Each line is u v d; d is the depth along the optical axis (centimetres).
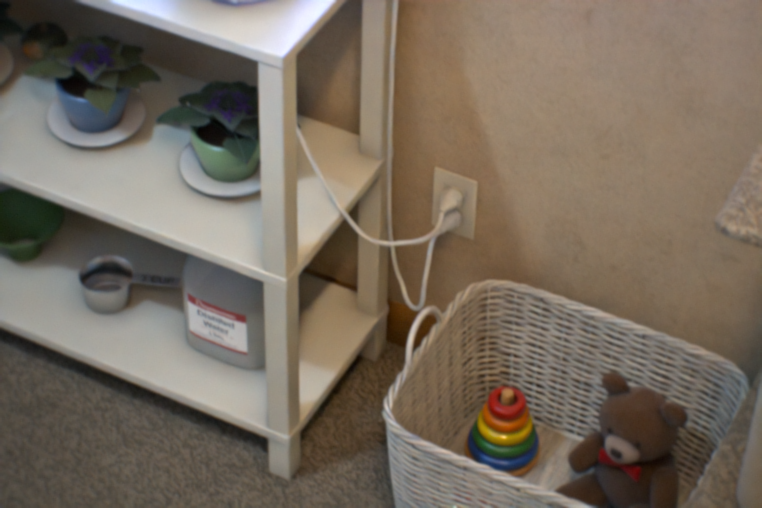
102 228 331.0
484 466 275.0
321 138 299.0
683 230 285.4
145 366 308.7
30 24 318.0
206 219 285.6
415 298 320.2
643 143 279.0
